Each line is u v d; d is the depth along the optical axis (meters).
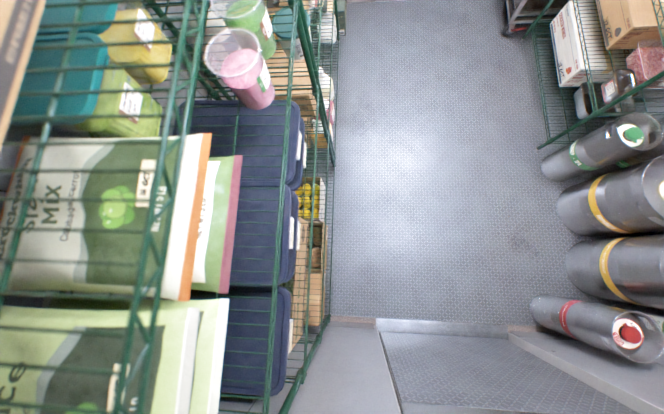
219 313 0.504
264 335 0.784
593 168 1.638
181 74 1.028
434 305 1.840
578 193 1.729
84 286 0.408
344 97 2.237
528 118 2.056
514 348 1.549
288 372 1.065
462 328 1.792
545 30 2.199
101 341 0.379
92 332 0.203
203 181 0.448
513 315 1.783
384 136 2.132
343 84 2.263
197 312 0.409
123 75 0.543
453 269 1.877
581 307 1.416
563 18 1.869
